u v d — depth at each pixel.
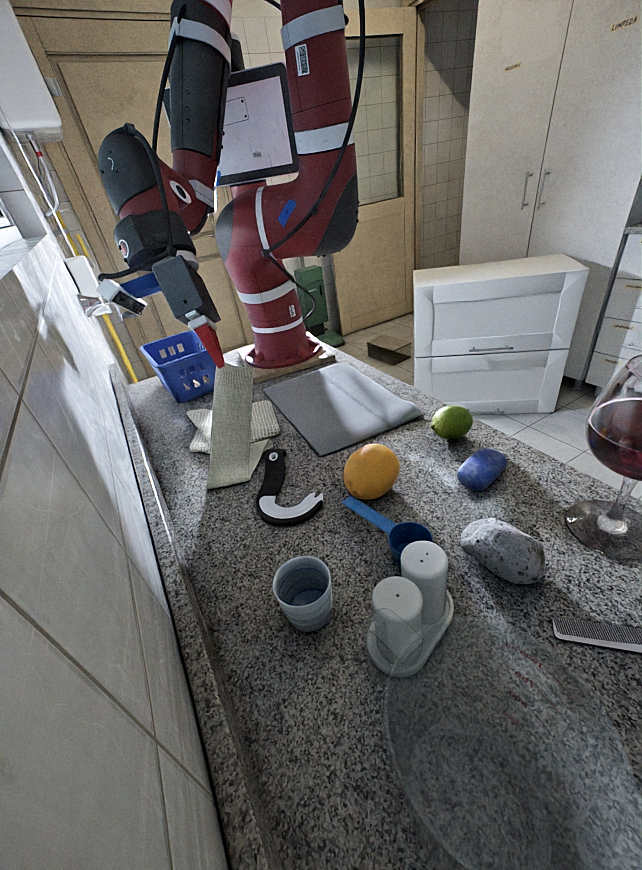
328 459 0.662
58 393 0.335
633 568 0.425
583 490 0.525
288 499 0.594
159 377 0.976
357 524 0.533
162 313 2.894
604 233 1.832
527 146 1.976
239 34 2.438
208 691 0.316
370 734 0.334
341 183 0.696
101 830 0.131
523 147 1.993
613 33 1.585
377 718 0.343
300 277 3.108
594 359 2.086
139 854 0.148
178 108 0.639
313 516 0.557
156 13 2.229
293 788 0.313
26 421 0.226
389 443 0.675
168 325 2.952
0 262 0.463
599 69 1.653
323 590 0.447
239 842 0.244
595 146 1.746
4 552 0.143
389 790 0.304
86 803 0.129
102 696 0.168
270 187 0.745
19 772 0.106
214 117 0.652
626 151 1.667
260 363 0.988
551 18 1.730
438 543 0.488
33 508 0.182
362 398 0.807
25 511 0.173
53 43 2.094
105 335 1.679
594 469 1.753
